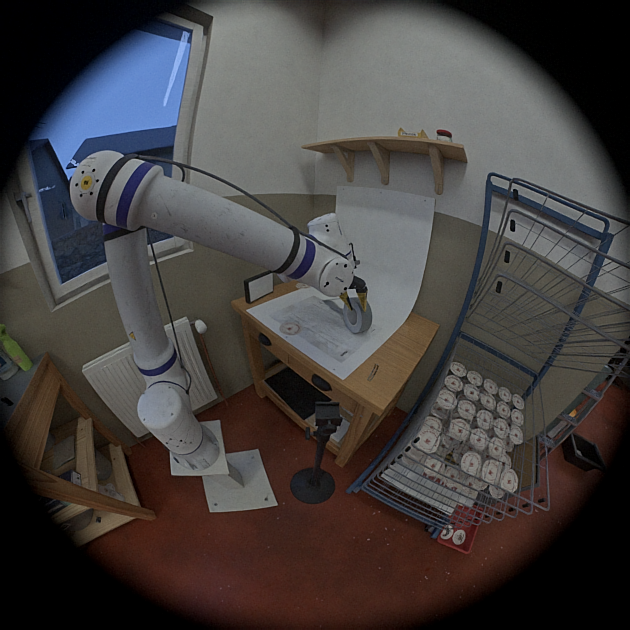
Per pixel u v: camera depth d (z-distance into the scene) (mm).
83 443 343
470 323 756
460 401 664
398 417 1267
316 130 978
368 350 770
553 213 299
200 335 980
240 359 1334
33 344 238
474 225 659
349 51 466
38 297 246
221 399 1322
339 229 613
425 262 898
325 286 479
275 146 874
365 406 589
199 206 273
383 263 1070
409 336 854
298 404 1173
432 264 891
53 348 331
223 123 605
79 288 462
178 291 863
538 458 354
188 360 942
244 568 328
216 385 1248
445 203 720
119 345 666
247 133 724
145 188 194
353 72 572
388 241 1001
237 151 752
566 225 281
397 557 379
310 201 1238
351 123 818
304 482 852
